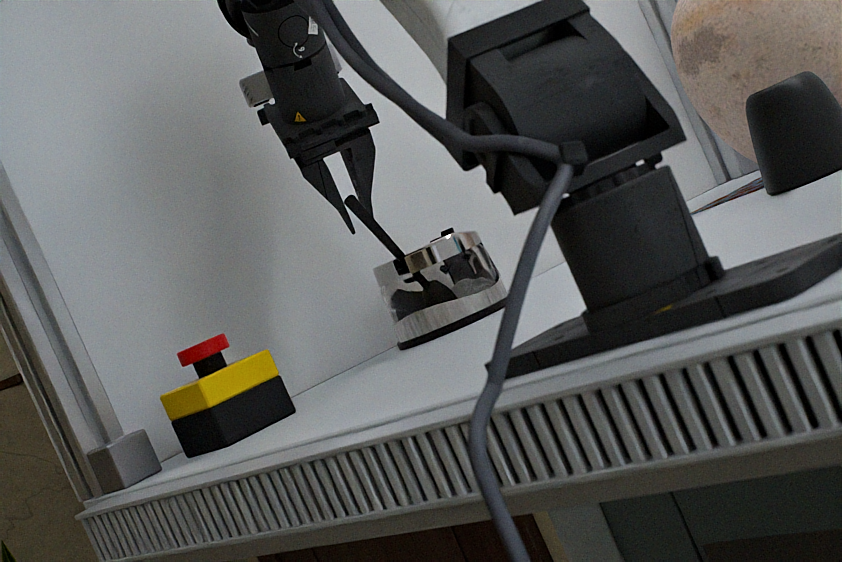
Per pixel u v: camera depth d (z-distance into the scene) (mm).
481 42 658
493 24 666
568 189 627
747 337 530
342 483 762
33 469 3130
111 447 1043
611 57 647
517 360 686
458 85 670
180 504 912
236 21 1141
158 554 961
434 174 1398
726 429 547
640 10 1645
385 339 1315
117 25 1223
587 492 679
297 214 1289
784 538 2330
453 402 715
